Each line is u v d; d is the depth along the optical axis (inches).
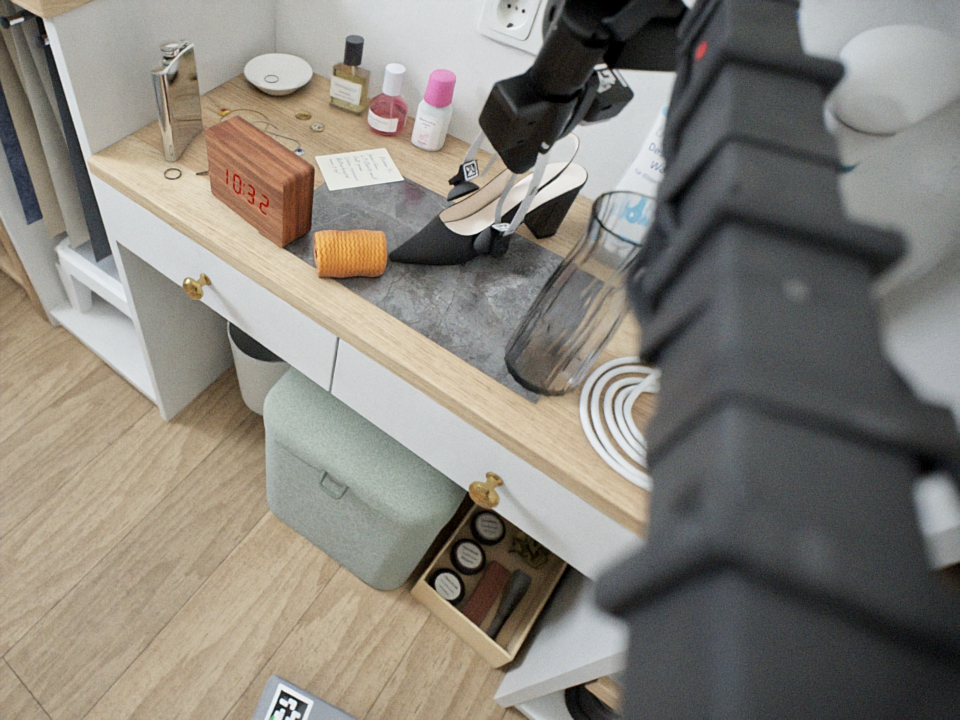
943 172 21.50
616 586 5.71
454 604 45.35
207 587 46.56
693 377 6.34
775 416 5.54
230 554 48.19
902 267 24.01
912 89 17.03
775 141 8.40
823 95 9.73
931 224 22.61
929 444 5.18
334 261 25.70
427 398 24.34
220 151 27.14
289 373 39.59
